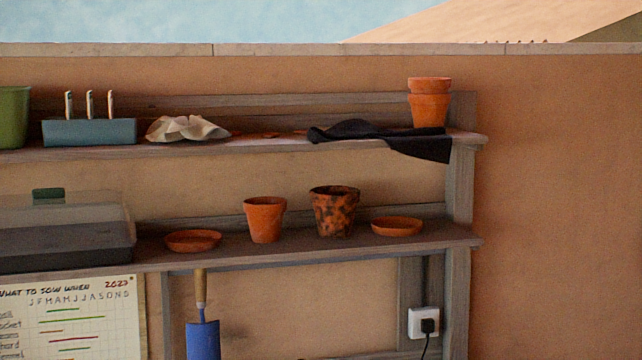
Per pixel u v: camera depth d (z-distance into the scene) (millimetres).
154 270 1575
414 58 1928
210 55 1783
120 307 1824
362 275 1999
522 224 2108
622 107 2129
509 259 2118
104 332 1824
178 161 1807
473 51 1970
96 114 1735
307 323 1980
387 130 1754
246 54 1806
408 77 1933
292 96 1816
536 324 2183
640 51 2112
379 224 1895
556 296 2185
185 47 1763
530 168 2082
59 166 1733
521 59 2013
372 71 1902
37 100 1657
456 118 1906
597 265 2205
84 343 1816
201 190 1836
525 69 2022
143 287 1831
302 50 1842
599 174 2149
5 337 1761
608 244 2202
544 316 2186
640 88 2134
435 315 2007
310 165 1902
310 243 1734
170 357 1840
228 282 1899
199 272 1784
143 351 1861
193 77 1781
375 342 2047
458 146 1920
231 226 1841
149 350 1874
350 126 1744
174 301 1868
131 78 1742
